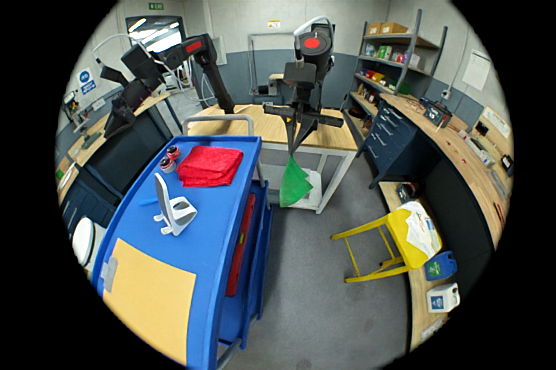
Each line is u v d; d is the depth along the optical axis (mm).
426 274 494
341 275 753
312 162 1597
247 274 407
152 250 202
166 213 215
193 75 2241
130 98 174
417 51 952
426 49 810
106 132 148
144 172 347
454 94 636
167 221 239
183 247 224
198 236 246
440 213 793
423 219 428
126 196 269
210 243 238
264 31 1750
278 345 415
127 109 159
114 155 958
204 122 705
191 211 265
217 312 140
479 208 230
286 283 735
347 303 603
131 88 169
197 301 152
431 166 941
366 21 1360
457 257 453
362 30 1530
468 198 520
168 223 237
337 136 590
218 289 163
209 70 454
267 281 743
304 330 494
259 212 598
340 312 564
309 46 165
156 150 1640
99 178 546
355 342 373
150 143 1519
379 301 565
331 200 1217
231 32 1753
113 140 929
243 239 482
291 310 601
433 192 926
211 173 353
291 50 1966
